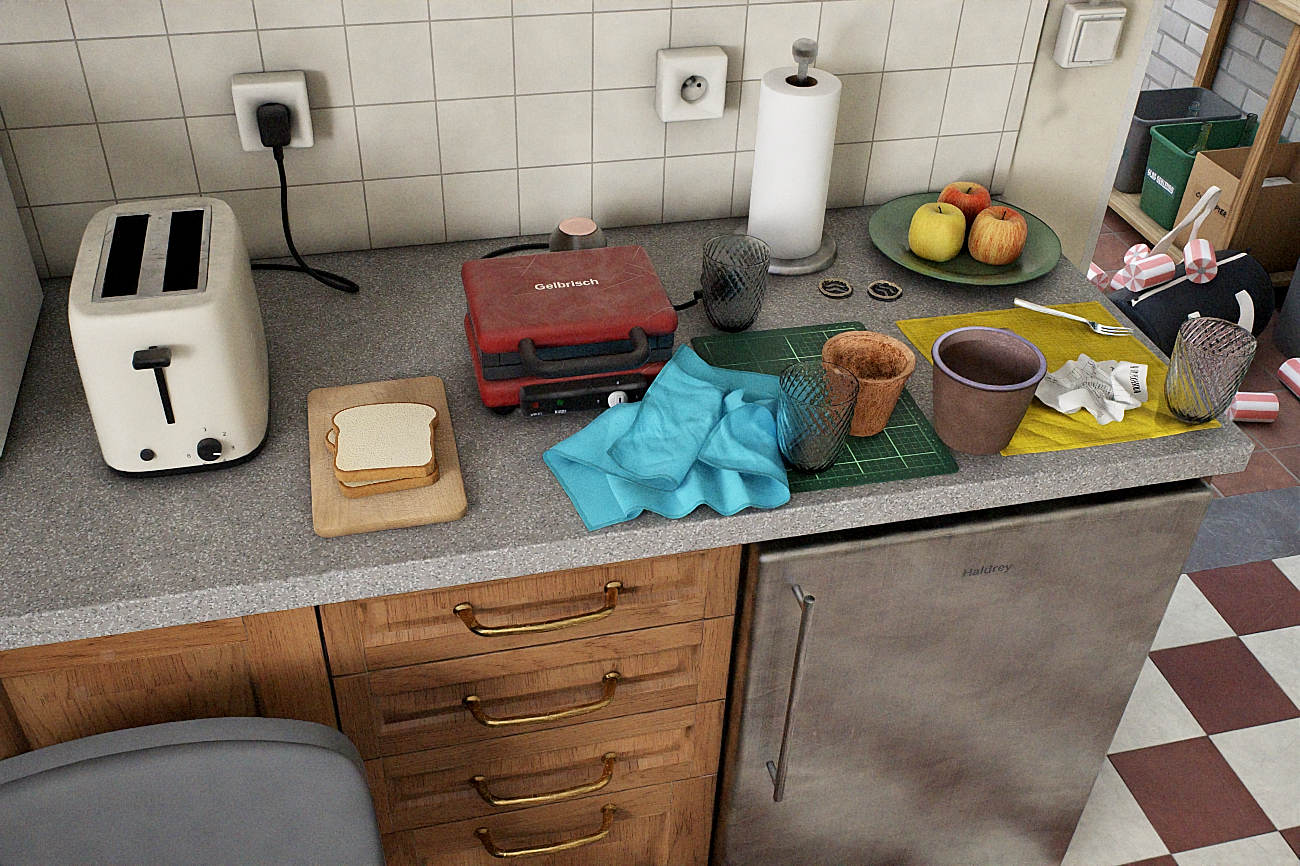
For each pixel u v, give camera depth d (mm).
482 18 1488
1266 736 2190
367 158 1561
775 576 1304
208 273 1211
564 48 1535
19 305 1384
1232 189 3195
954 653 1460
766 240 1620
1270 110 2976
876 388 1277
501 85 1544
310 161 1545
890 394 1295
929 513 1301
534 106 1572
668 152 1656
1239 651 2352
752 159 1692
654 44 1559
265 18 1428
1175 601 2454
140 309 1156
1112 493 1384
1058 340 1513
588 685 1407
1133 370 1402
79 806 1093
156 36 1412
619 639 1366
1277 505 2700
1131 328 1542
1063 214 1887
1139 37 1729
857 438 1341
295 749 1132
